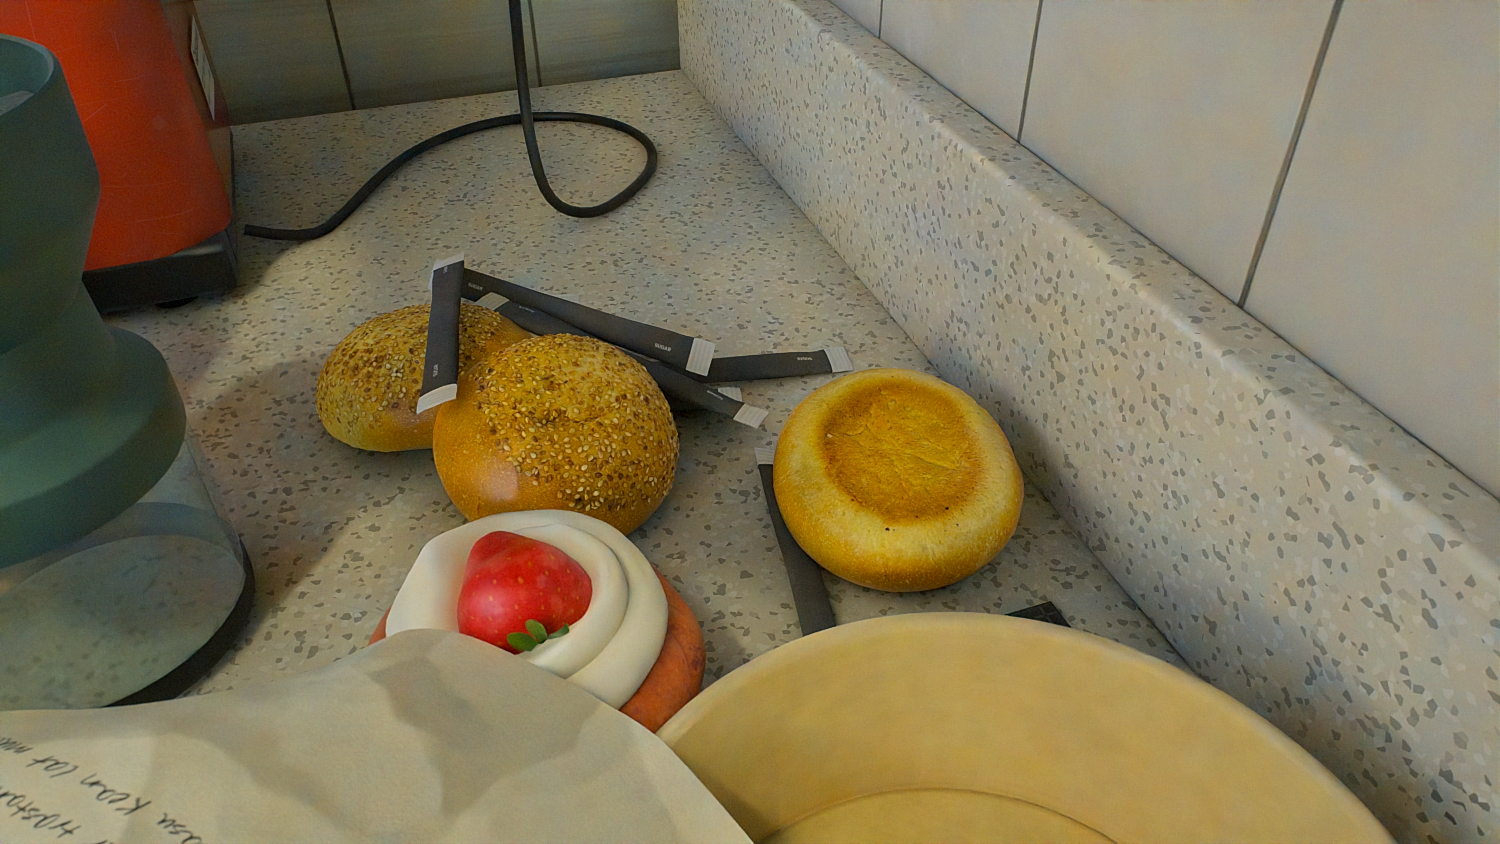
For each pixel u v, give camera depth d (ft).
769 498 1.105
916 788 0.826
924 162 1.229
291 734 0.580
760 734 0.737
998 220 1.102
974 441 1.020
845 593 1.029
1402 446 0.741
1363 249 0.764
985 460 1.003
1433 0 0.675
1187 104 0.901
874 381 1.066
